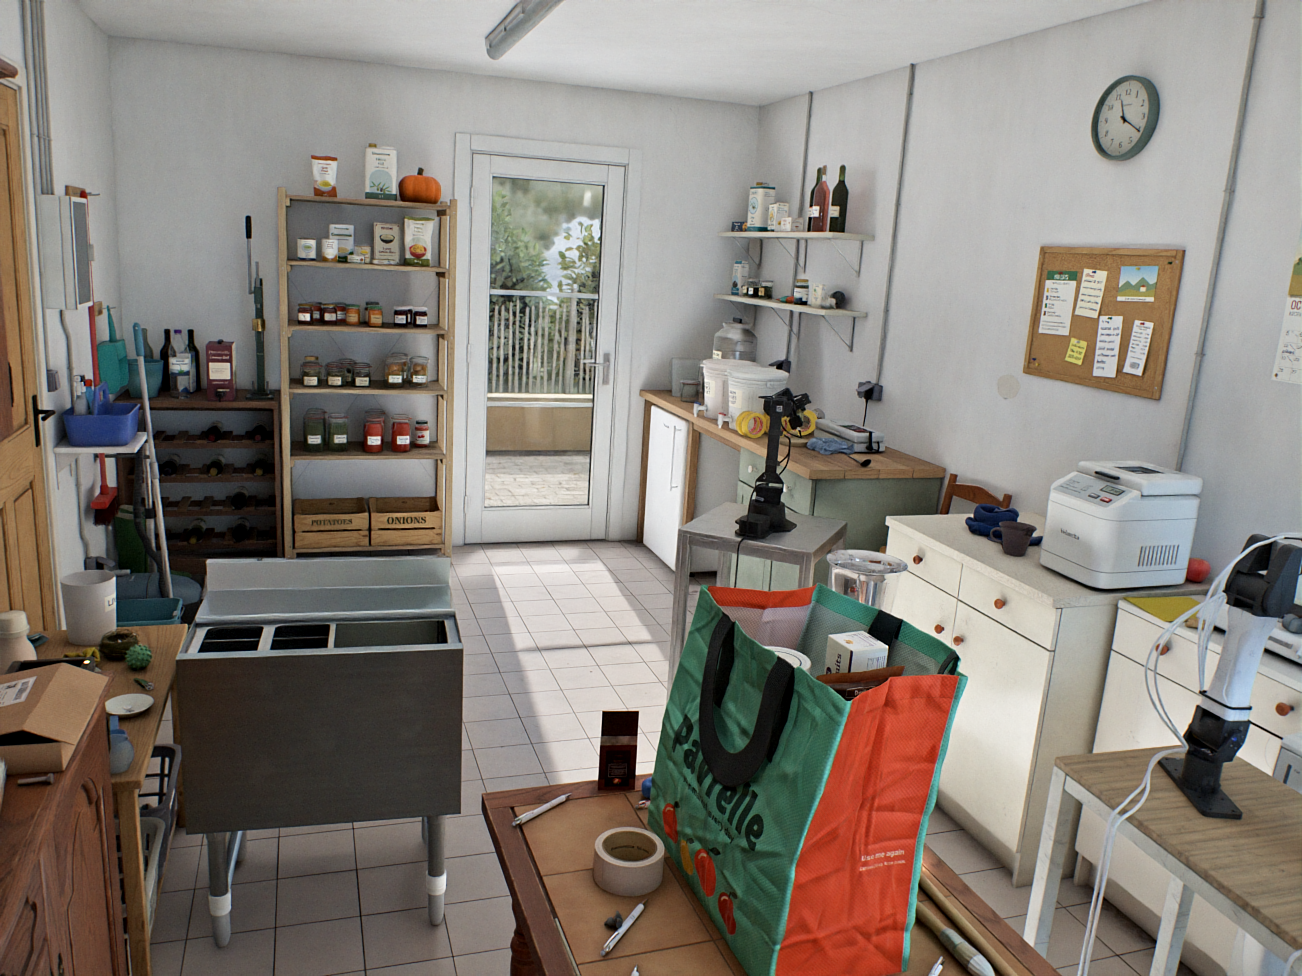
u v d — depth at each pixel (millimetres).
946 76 3966
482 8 3661
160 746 2737
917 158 4169
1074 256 3308
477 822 2965
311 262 4698
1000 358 3692
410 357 5335
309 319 4808
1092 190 3237
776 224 5103
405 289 5244
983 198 3766
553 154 5299
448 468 5132
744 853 1318
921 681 1287
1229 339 2759
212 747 2200
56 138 3602
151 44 4624
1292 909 1468
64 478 3670
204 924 2447
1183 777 1806
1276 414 2626
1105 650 2690
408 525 5158
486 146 5184
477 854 2809
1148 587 2732
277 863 2708
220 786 2225
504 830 1608
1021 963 1366
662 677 4069
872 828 1293
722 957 1345
